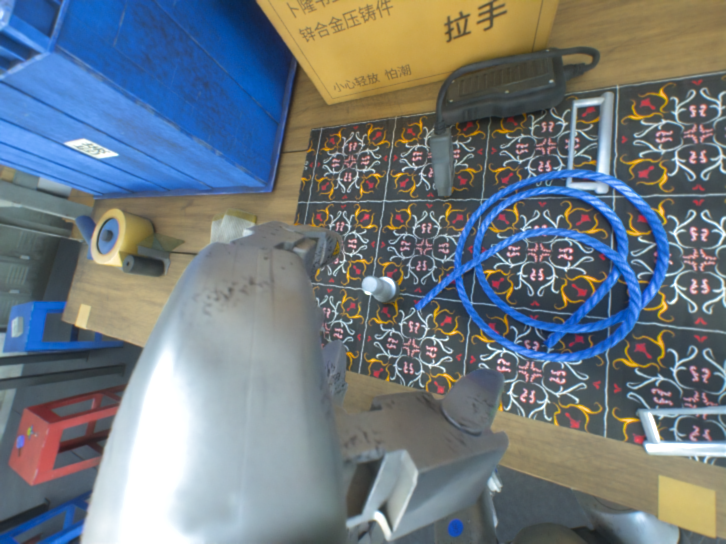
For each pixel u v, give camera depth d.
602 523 0.349
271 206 0.442
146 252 0.481
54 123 0.339
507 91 0.290
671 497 0.221
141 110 0.280
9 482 2.160
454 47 0.316
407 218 0.347
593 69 0.296
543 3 0.264
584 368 0.255
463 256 0.313
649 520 0.324
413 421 0.076
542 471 0.255
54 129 0.355
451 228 0.324
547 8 0.267
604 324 0.247
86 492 1.669
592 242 0.262
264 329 0.055
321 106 0.438
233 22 0.360
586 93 0.294
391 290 0.317
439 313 0.312
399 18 0.292
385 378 0.323
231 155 0.371
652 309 0.244
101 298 0.583
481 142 0.328
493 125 0.326
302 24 0.310
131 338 0.521
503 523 0.936
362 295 0.352
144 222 0.536
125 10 0.257
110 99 0.269
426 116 0.361
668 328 0.238
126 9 0.257
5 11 0.189
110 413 1.499
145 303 0.523
